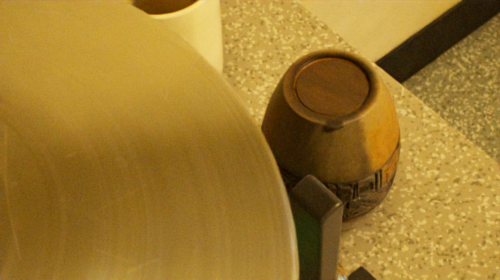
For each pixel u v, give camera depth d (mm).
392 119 766
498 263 806
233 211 358
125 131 369
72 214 346
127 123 371
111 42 397
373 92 751
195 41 840
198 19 827
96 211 348
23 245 339
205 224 353
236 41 927
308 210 525
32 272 334
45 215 345
